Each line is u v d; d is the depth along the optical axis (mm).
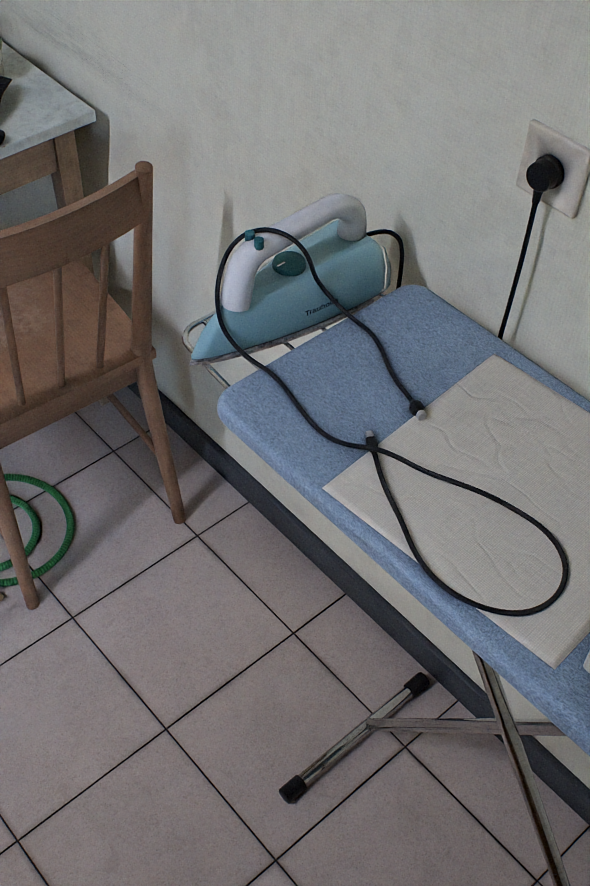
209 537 2096
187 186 1734
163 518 2125
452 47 1134
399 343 1238
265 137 1490
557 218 1139
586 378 1227
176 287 1955
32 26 1883
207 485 2187
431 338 1246
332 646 1936
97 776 1756
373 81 1258
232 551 2074
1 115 1769
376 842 1694
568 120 1062
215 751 1791
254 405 1163
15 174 1799
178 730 1815
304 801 1736
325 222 1215
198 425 2201
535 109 1088
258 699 1859
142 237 1564
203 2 1446
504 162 1158
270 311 1223
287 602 1997
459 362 1219
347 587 1990
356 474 1099
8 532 1824
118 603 1986
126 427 2291
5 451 2235
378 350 1229
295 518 2040
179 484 2187
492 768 1784
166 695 1860
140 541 2085
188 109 1613
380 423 1150
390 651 1932
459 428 1147
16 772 1758
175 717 1832
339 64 1291
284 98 1411
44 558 2052
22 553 1873
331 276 1247
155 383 1861
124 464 2220
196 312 1942
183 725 1822
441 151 1227
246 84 1463
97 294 1897
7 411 1696
